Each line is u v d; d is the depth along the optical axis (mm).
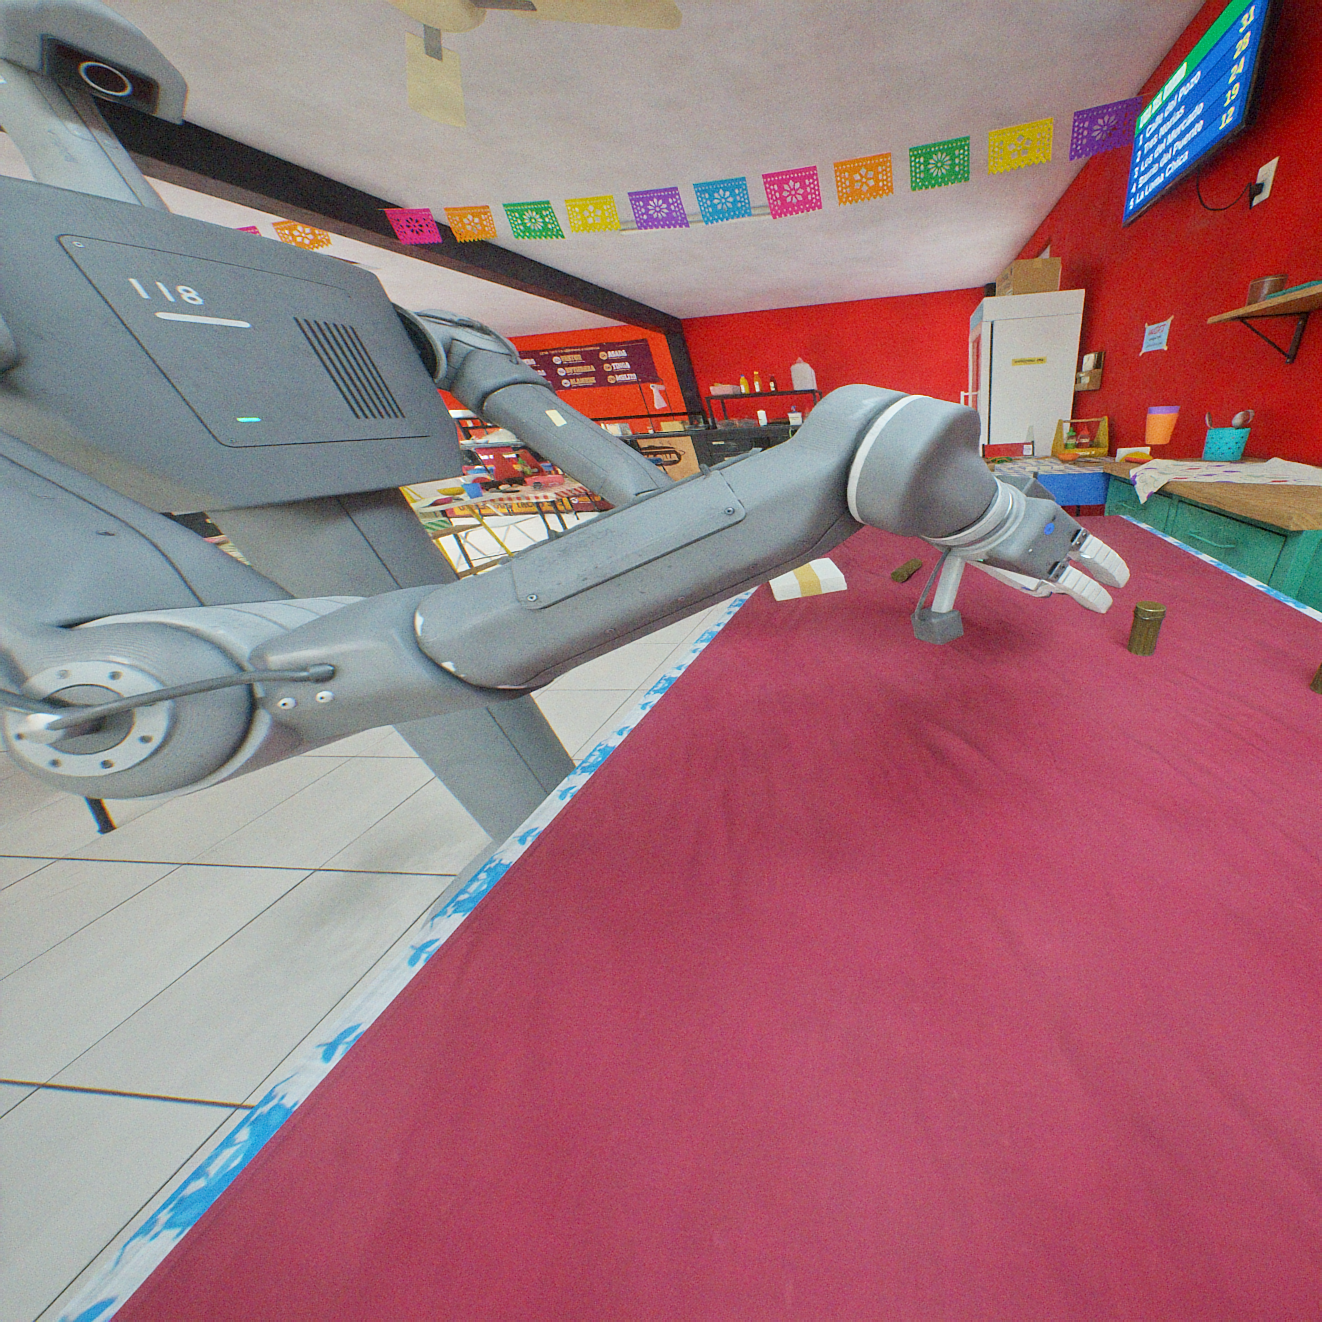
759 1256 165
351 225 2259
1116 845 306
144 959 832
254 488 412
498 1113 203
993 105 1955
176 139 1713
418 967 262
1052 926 262
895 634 613
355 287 490
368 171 2138
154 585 213
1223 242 1484
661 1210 176
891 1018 227
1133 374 2112
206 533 2903
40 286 318
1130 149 2022
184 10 1307
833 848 317
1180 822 320
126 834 1112
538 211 2270
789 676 530
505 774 680
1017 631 600
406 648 188
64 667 173
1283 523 794
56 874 1016
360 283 497
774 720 455
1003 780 365
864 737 423
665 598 202
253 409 407
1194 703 440
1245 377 1424
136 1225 544
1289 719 411
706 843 327
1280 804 329
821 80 1743
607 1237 171
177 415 372
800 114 1932
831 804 353
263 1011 743
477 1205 179
